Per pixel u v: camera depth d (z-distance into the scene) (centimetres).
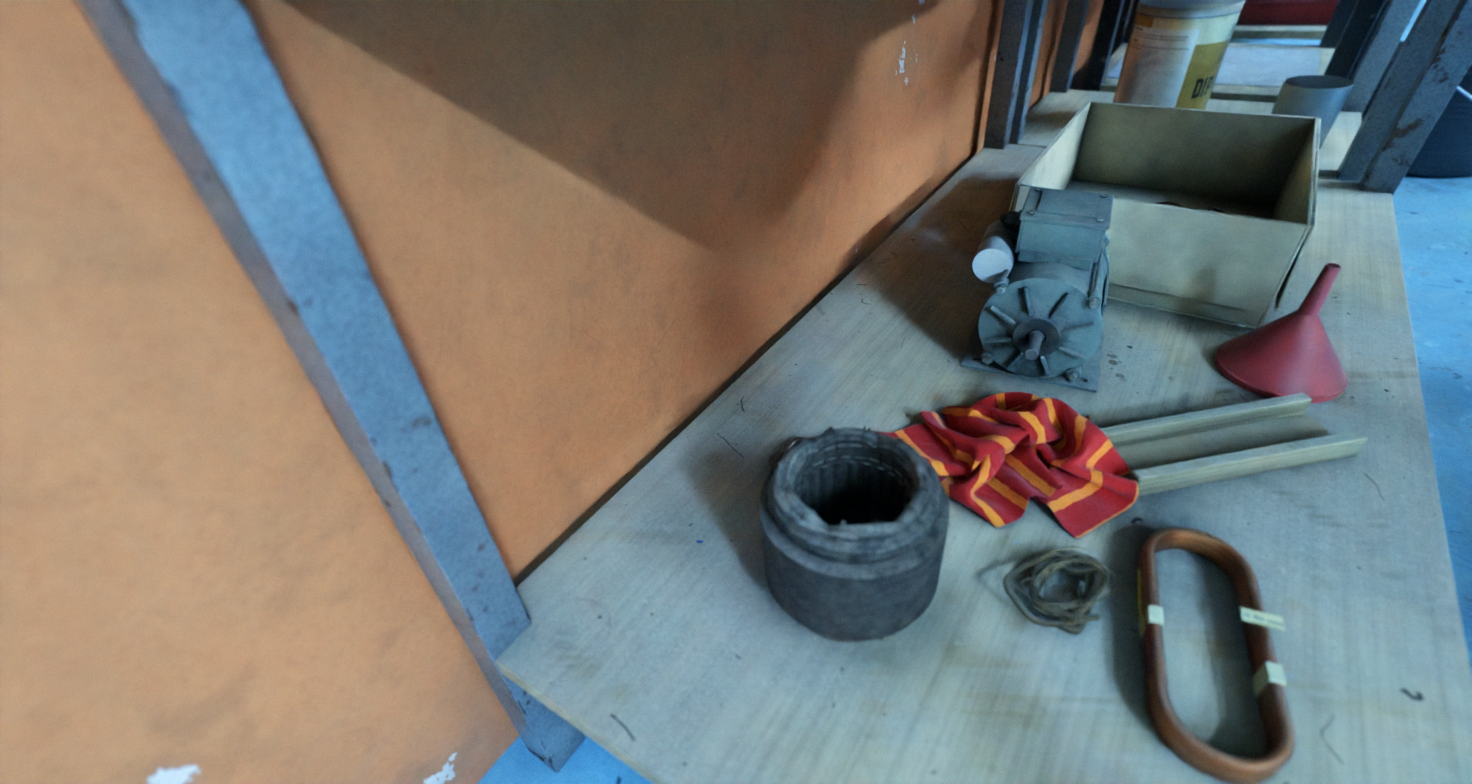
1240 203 104.3
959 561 55.6
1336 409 66.9
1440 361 102.9
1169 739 42.8
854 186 93.6
